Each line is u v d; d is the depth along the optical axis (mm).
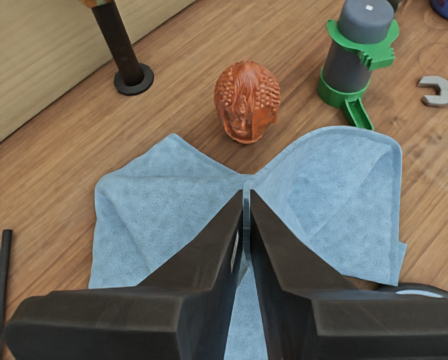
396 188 219
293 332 62
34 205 252
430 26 310
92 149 271
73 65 283
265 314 94
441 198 235
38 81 268
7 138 281
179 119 278
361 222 218
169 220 217
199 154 258
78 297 52
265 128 234
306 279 74
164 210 218
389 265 201
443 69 286
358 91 257
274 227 96
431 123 263
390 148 211
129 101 290
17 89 259
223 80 213
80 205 250
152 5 303
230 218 102
